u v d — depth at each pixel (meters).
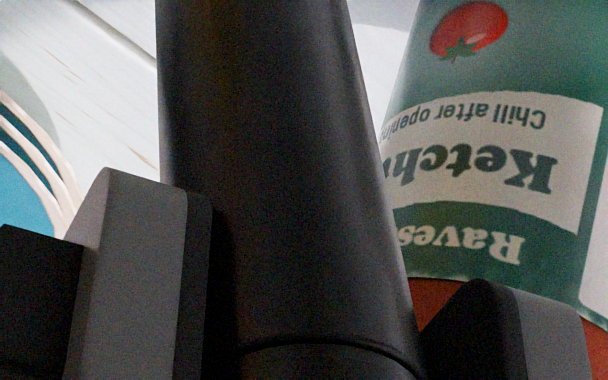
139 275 0.080
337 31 0.107
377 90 0.383
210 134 0.096
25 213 0.443
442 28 0.290
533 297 0.095
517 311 0.092
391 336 0.083
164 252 0.082
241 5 0.105
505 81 0.274
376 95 0.386
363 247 0.088
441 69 0.283
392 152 0.281
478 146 0.267
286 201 0.089
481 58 0.279
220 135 0.095
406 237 0.263
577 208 0.261
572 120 0.269
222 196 0.090
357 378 0.079
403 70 0.297
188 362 0.077
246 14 0.104
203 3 0.107
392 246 0.091
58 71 0.419
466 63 0.280
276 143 0.093
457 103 0.275
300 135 0.094
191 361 0.078
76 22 0.391
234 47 0.102
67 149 0.467
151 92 0.416
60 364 0.079
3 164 0.412
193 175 0.094
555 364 0.090
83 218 0.089
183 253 0.083
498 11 0.284
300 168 0.091
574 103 0.271
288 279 0.084
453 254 0.256
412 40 0.301
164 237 0.083
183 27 0.107
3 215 0.453
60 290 0.082
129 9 0.377
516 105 0.270
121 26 0.386
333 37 0.106
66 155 0.471
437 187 0.266
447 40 0.287
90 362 0.074
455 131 0.271
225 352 0.081
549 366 0.090
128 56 0.401
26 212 0.442
